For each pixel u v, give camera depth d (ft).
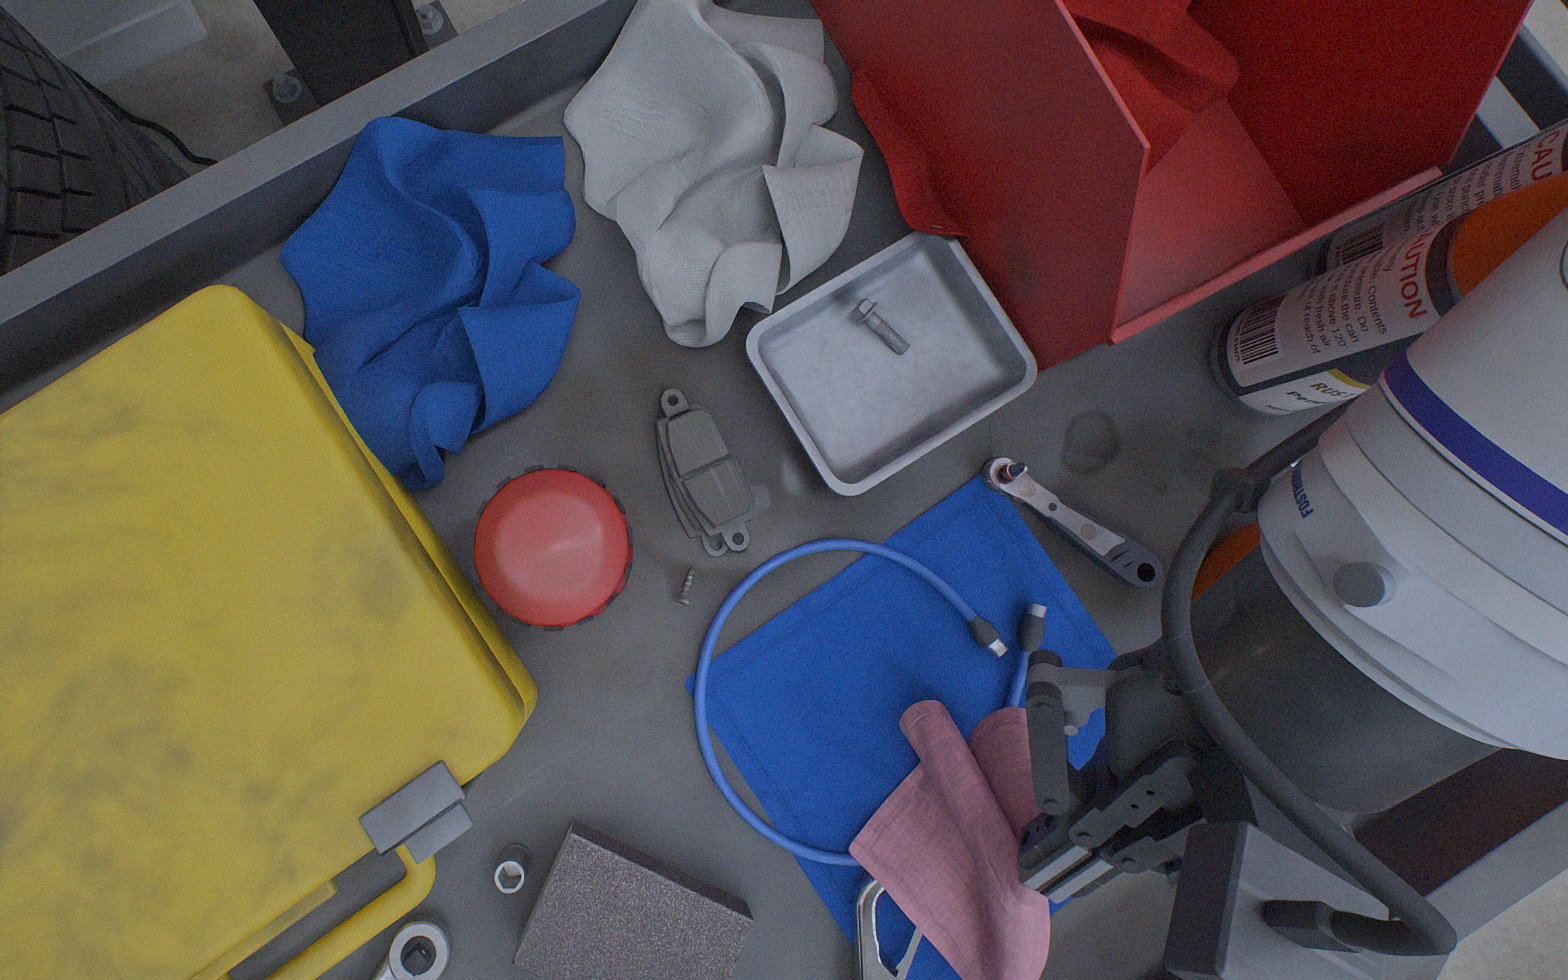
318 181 1.560
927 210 1.648
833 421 1.635
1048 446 1.645
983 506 1.622
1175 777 0.967
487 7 4.549
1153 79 1.615
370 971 1.479
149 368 1.246
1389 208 1.563
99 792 1.158
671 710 1.557
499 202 1.506
